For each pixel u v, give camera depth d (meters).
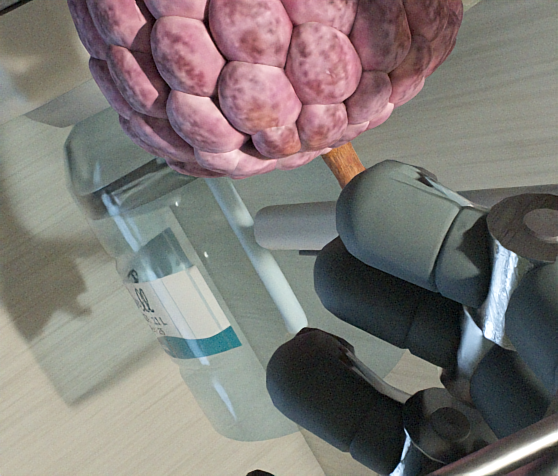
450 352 0.140
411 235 0.125
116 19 0.178
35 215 1.421
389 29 0.173
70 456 1.441
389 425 0.145
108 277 1.477
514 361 0.130
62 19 0.675
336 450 1.565
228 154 0.187
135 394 1.496
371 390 0.148
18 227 1.408
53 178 1.436
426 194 0.126
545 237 0.117
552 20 0.721
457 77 0.838
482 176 0.887
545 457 0.064
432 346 0.140
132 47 0.181
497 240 0.117
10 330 1.399
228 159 0.187
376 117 0.192
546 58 0.747
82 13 0.190
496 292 0.120
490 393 0.132
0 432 1.389
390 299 0.142
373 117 0.187
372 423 0.146
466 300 0.124
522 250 0.115
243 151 0.188
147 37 0.179
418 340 0.141
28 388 1.411
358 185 0.130
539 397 0.126
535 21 0.734
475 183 0.901
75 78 0.684
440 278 0.124
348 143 0.213
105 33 0.182
